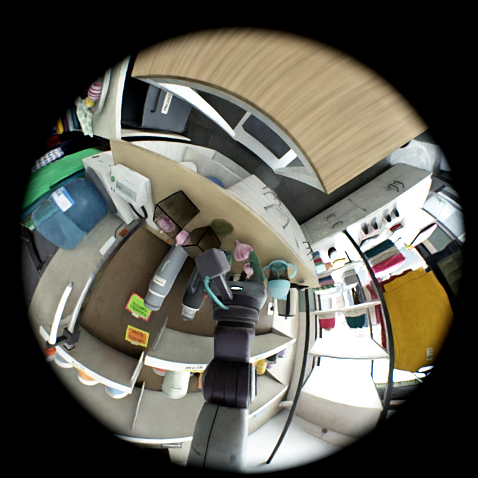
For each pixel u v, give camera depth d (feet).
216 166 1.100
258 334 1.513
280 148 1.042
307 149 0.194
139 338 0.365
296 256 0.857
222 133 1.197
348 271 1.253
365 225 0.964
